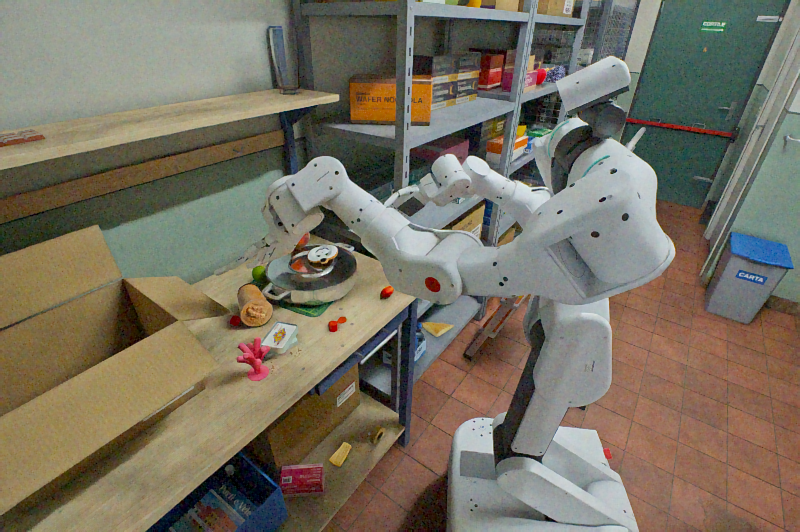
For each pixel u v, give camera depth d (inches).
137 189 40.96
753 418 74.68
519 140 83.94
